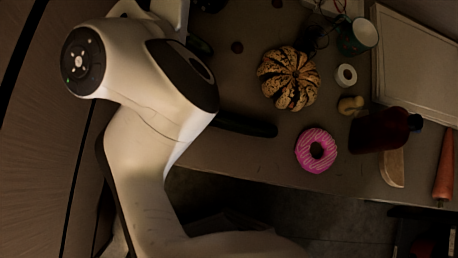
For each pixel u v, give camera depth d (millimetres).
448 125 766
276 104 612
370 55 753
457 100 778
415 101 727
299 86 580
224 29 664
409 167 720
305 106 675
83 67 251
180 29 462
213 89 308
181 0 417
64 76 262
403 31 767
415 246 1447
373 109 721
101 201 906
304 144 618
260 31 684
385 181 693
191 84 285
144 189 304
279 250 167
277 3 696
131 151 306
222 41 657
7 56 256
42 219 427
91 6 455
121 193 292
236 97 640
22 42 278
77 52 251
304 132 634
